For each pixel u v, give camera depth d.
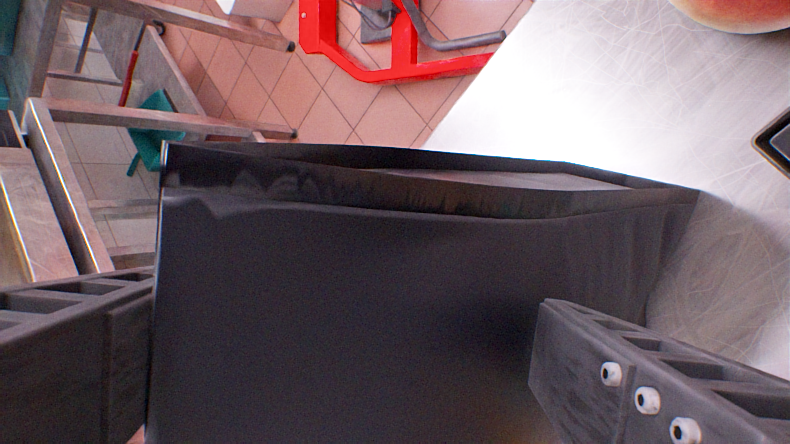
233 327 0.078
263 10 1.651
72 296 0.068
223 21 1.501
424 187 0.087
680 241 0.231
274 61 1.780
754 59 0.209
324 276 0.083
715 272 0.223
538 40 0.267
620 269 0.149
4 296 0.065
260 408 0.083
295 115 1.730
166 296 0.072
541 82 0.268
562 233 0.114
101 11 2.363
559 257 0.113
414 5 1.233
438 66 1.243
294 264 0.079
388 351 0.089
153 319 0.073
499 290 0.099
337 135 1.607
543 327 0.102
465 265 0.095
